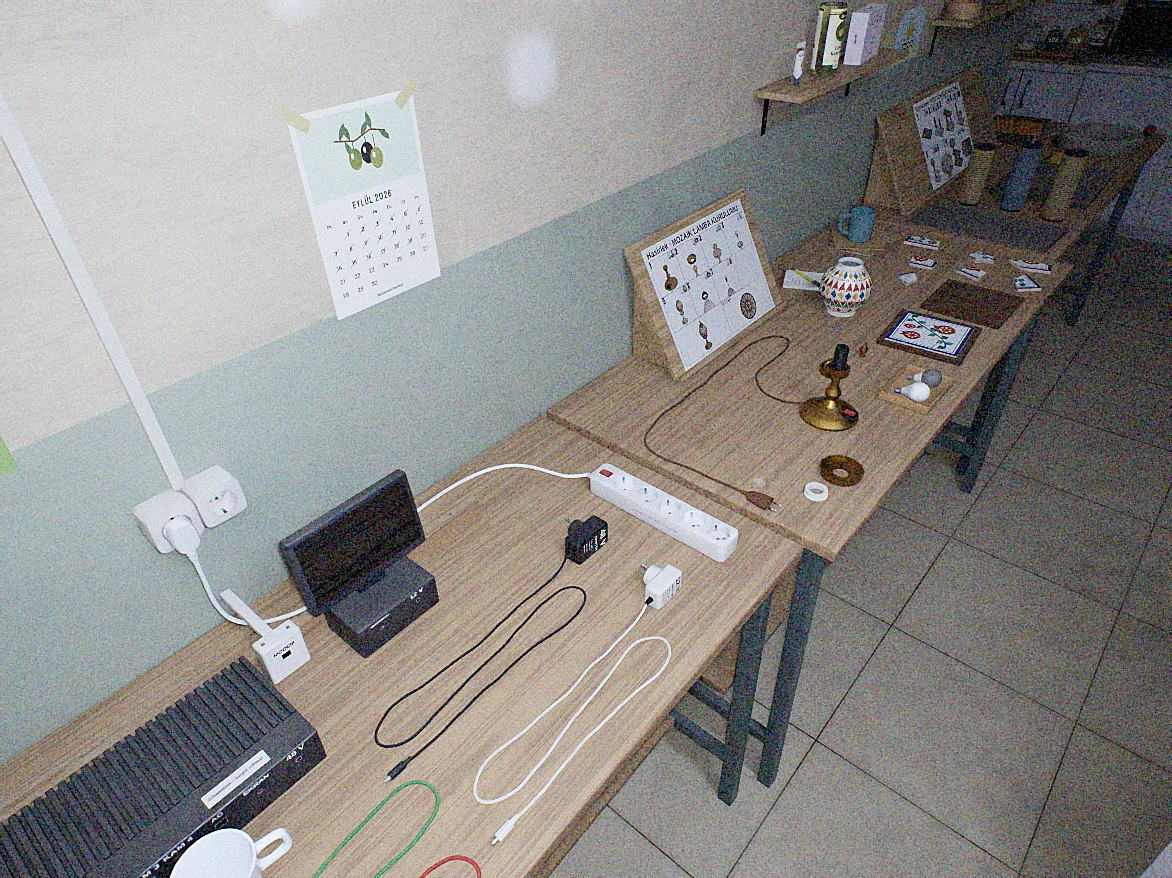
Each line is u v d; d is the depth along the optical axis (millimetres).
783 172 2148
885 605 2317
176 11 876
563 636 1192
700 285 1840
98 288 920
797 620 1507
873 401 1690
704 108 1735
